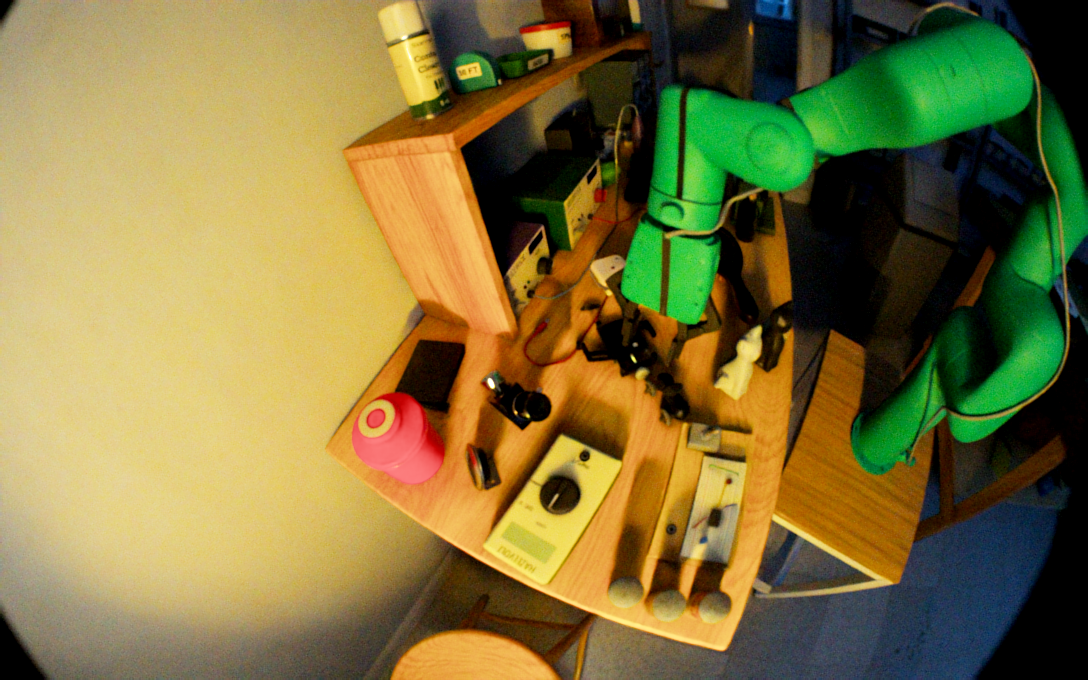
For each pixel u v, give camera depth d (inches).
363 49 15.48
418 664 15.78
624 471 15.34
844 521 12.54
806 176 7.63
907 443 10.84
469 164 26.61
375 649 27.96
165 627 8.32
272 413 16.70
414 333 24.58
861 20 27.04
